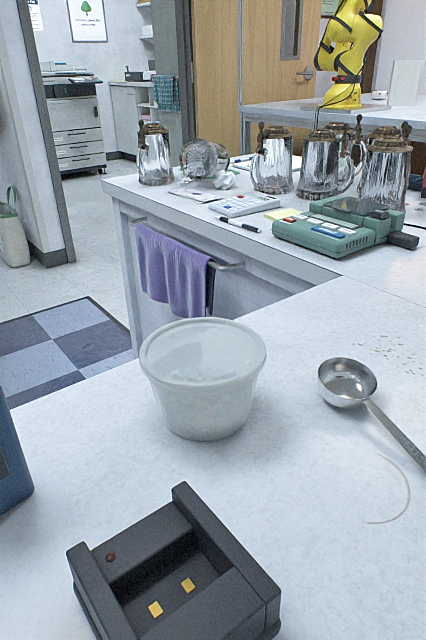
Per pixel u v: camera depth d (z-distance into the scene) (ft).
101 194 14.340
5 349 6.645
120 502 1.205
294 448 1.357
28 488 1.203
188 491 1.039
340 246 2.544
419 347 1.808
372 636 0.913
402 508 1.169
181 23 9.112
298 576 1.022
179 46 9.467
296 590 0.995
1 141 8.985
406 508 1.168
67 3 16.142
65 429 1.451
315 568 1.037
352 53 7.107
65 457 1.348
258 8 9.321
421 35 9.778
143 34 17.935
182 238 3.772
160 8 9.863
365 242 2.673
